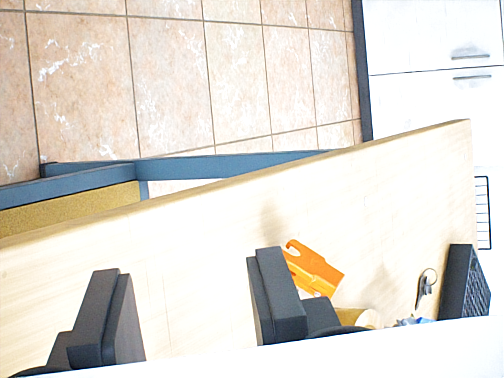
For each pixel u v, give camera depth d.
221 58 2.212
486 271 3.335
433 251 1.041
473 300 1.098
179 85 2.028
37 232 0.435
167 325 0.514
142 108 1.890
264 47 2.436
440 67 2.898
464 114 2.882
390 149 0.899
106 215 0.481
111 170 1.408
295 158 1.314
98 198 1.374
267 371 0.078
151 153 1.918
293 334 0.122
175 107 2.011
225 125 2.224
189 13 2.073
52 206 1.272
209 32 2.159
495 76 2.808
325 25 2.847
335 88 2.912
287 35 2.576
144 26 1.900
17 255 0.400
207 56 2.148
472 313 1.125
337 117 2.921
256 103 2.384
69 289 0.433
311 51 2.736
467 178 1.210
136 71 1.871
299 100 2.643
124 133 1.828
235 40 2.282
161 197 0.548
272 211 0.645
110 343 0.123
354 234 0.798
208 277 0.559
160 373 0.080
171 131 1.994
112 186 1.408
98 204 1.373
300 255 0.630
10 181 1.511
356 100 3.091
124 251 0.477
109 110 1.781
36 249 0.412
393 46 2.971
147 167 1.457
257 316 0.133
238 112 2.289
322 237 0.730
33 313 0.408
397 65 2.975
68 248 0.434
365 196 0.827
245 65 2.330
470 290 1.083
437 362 0.075
